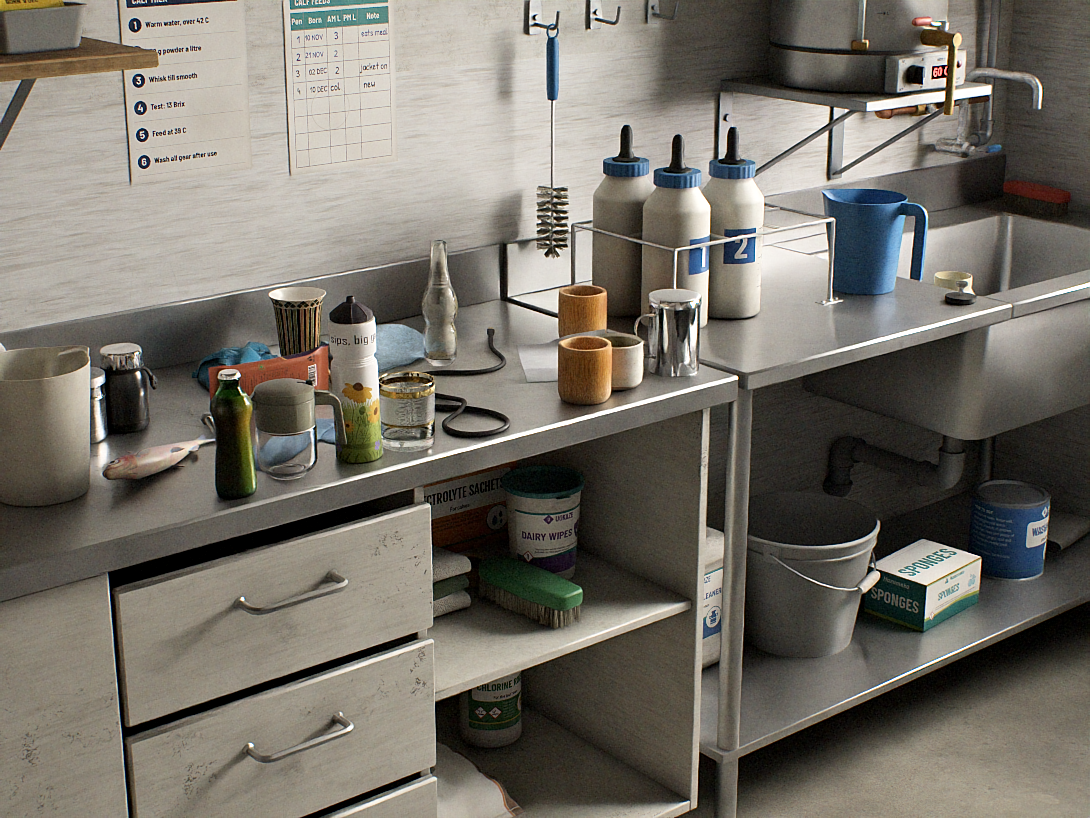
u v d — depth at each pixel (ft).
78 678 7.066
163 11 8.732
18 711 6.929
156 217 8.987
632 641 9.937
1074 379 11.367
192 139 9.004
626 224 9.925
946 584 11.484
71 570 6.859
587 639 9.026
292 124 9.356
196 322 9.214
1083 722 11.554
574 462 10.026
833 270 10.654
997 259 12.923
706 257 9.748
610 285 10.056
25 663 6.898
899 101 10.551
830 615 10.943
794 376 9.305
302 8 9.225
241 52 9.061
